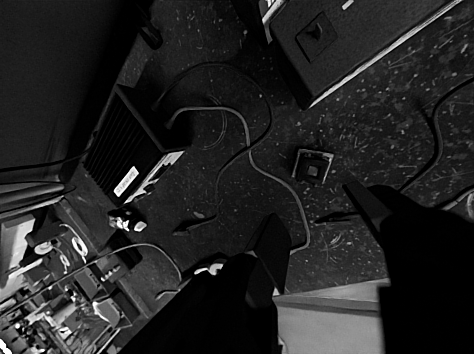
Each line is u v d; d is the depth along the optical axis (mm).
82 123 361
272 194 241
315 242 239
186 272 385
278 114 205
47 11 212
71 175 450
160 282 445
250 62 199
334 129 187
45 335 1680
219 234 307
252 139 227
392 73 156
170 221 350
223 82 218
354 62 97
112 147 237
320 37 97
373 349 404
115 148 242
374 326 384
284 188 231
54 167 468
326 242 232
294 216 239
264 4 127
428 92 151
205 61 219
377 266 216
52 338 1617
